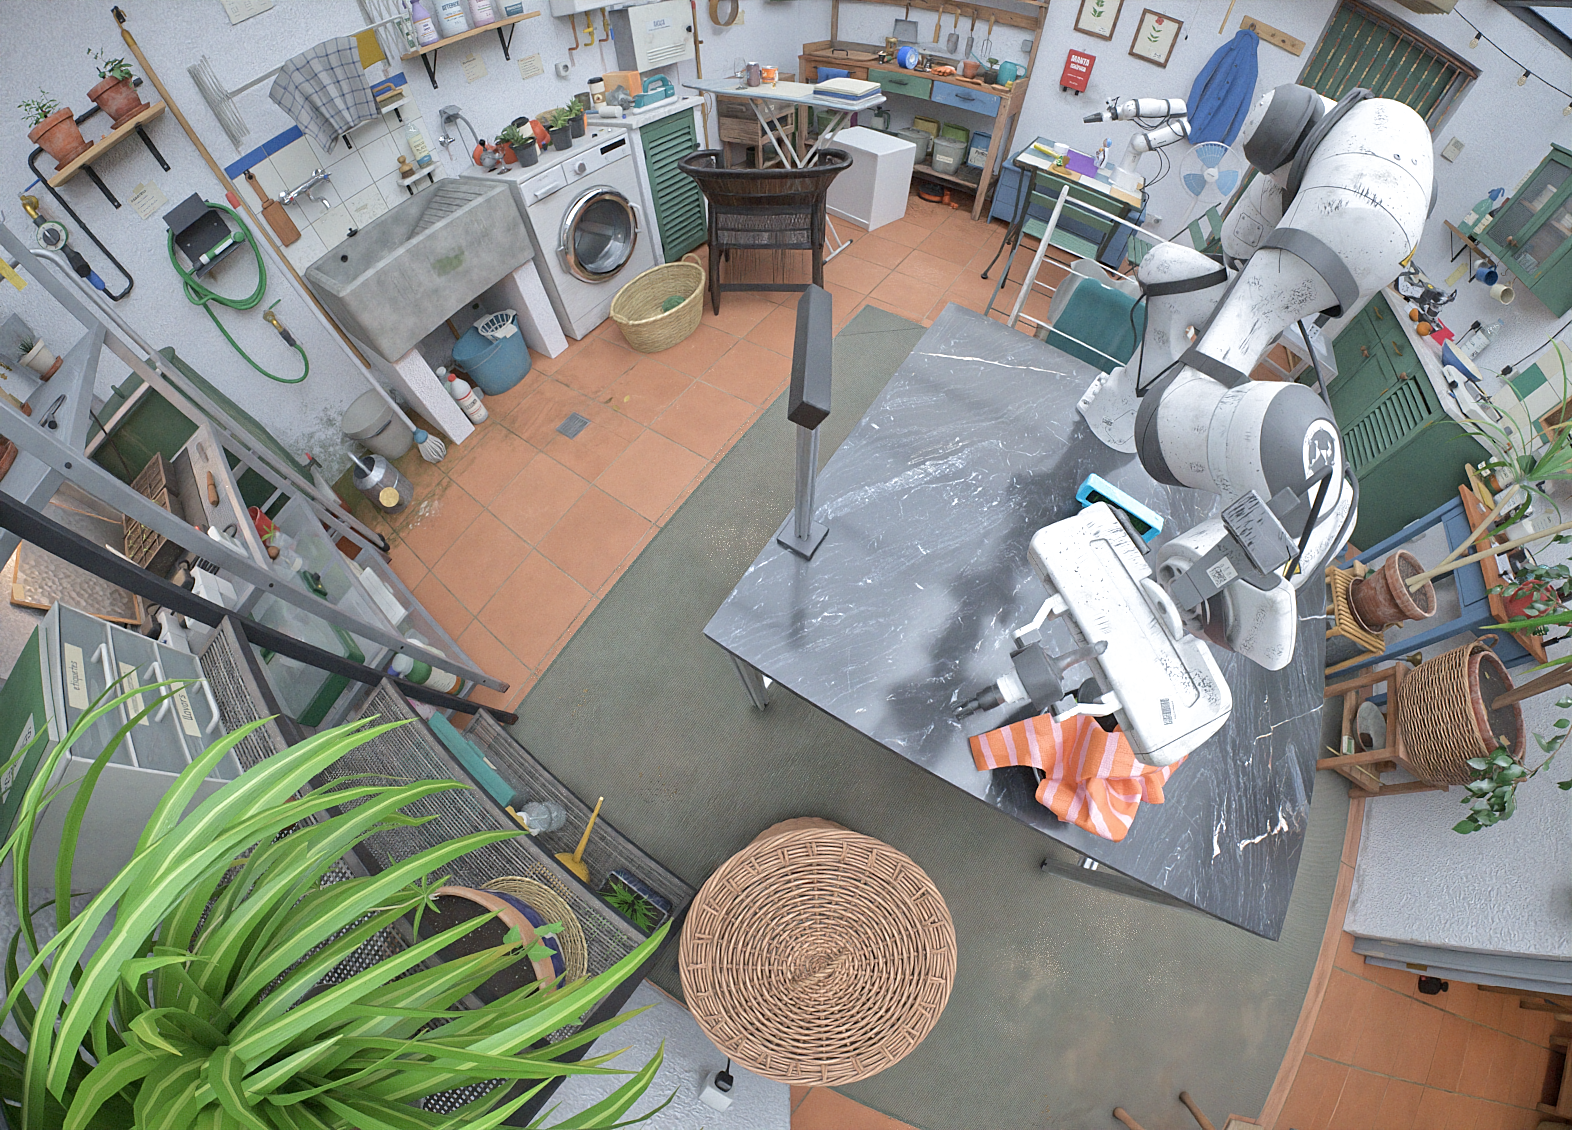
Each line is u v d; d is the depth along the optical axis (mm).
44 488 226
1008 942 1021
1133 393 737
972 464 804
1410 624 1187
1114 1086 762
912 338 2127
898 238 2613
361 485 1508
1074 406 881
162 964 75
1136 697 276
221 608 451
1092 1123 711
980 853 1149
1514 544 500
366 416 1745
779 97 1724
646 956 275
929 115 2694
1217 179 1706
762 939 617
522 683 1379
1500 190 777
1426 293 1027
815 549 717
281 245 1097
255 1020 108
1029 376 918
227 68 608
